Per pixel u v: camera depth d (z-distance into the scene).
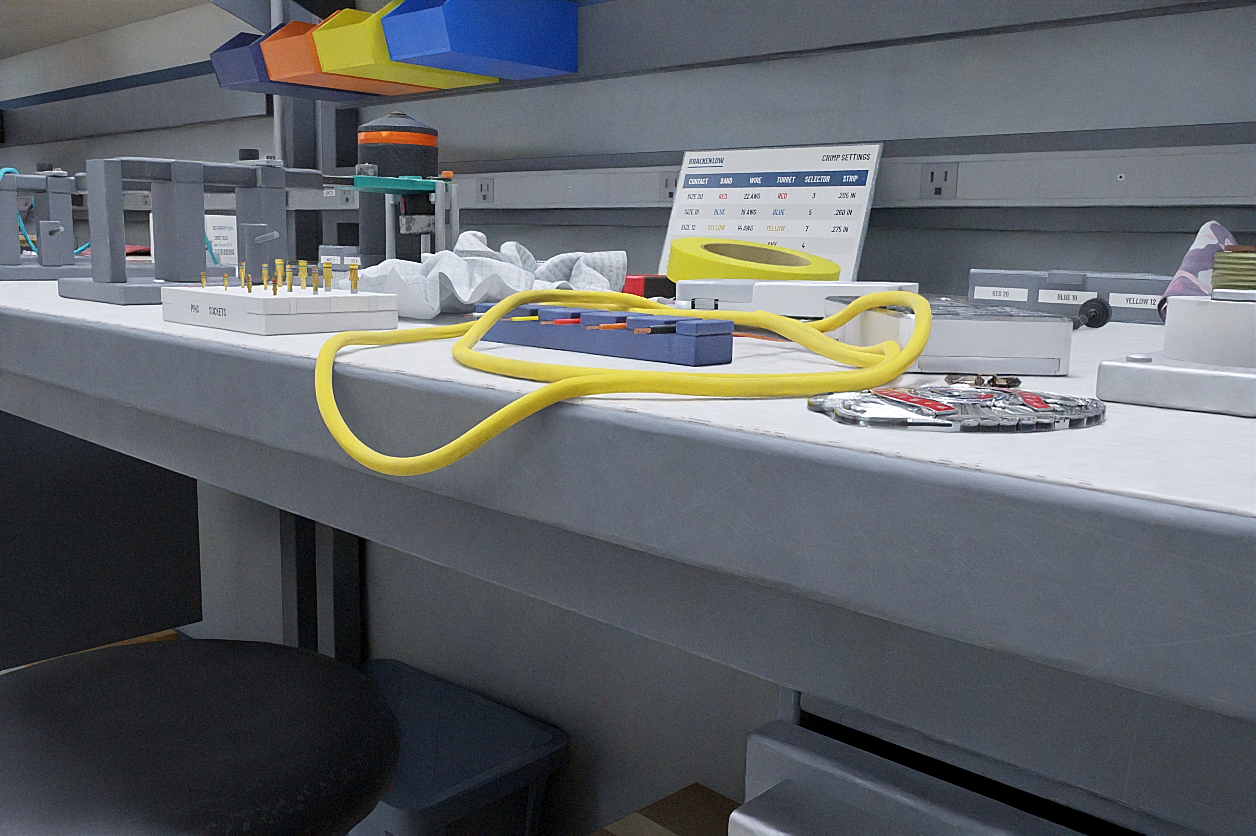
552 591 0.375
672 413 0.275
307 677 0.854
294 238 1.711
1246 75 0.840
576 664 1.437
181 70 2.011
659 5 1.132
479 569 0.402
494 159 1.444
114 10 1.994
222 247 1.337
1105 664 0.203
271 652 0.900
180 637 2.152
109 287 0.621
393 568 1.706
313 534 1.791
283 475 0.493
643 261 1.283
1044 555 0.209
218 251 1.328
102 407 0.626
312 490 0.477
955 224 0.951
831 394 0.295
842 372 0.325
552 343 0.427
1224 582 0.188
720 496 0.262
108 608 1.607
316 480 0.474
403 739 1.575
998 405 0.269
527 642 1.501
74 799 0.665
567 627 1.442
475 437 0.303
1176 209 0.828
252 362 0.411
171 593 1.676
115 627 1.618
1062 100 0.936
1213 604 0.189
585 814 1.456
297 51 1.270
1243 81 0.842
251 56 1.339
